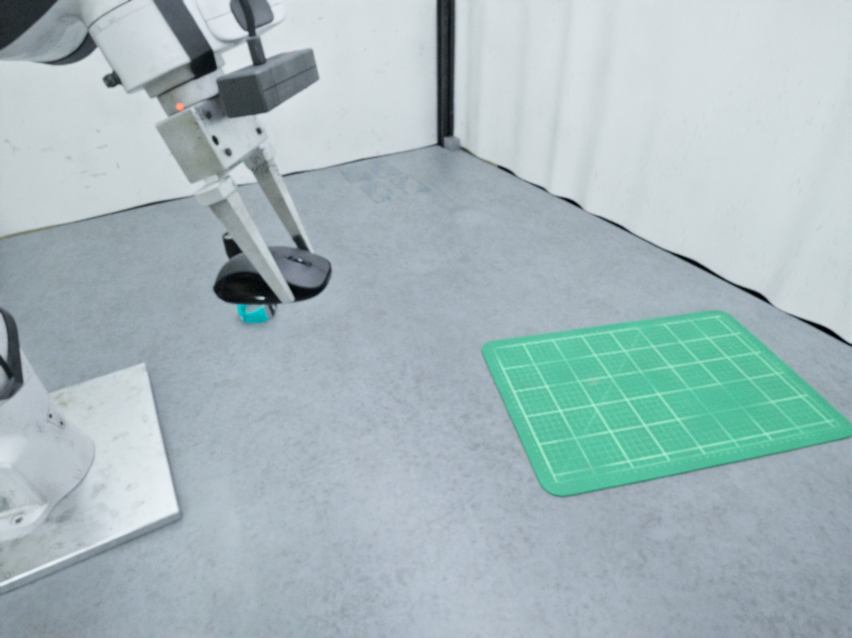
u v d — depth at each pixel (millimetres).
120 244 1157
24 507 576
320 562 552
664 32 954
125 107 1213
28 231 2712
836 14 715
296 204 1314
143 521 575
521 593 522
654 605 508
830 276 836
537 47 1232
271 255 466
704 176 979
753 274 956
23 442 555
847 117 743
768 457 652
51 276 1049
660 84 993
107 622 501
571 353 822
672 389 752
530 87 1295
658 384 761
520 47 1297
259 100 335
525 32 1260
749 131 881
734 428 689
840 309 843
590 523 584
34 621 500
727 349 822
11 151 1136
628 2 988
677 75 953
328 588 529
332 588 529
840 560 538
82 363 824
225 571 544
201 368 811
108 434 680
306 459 665
